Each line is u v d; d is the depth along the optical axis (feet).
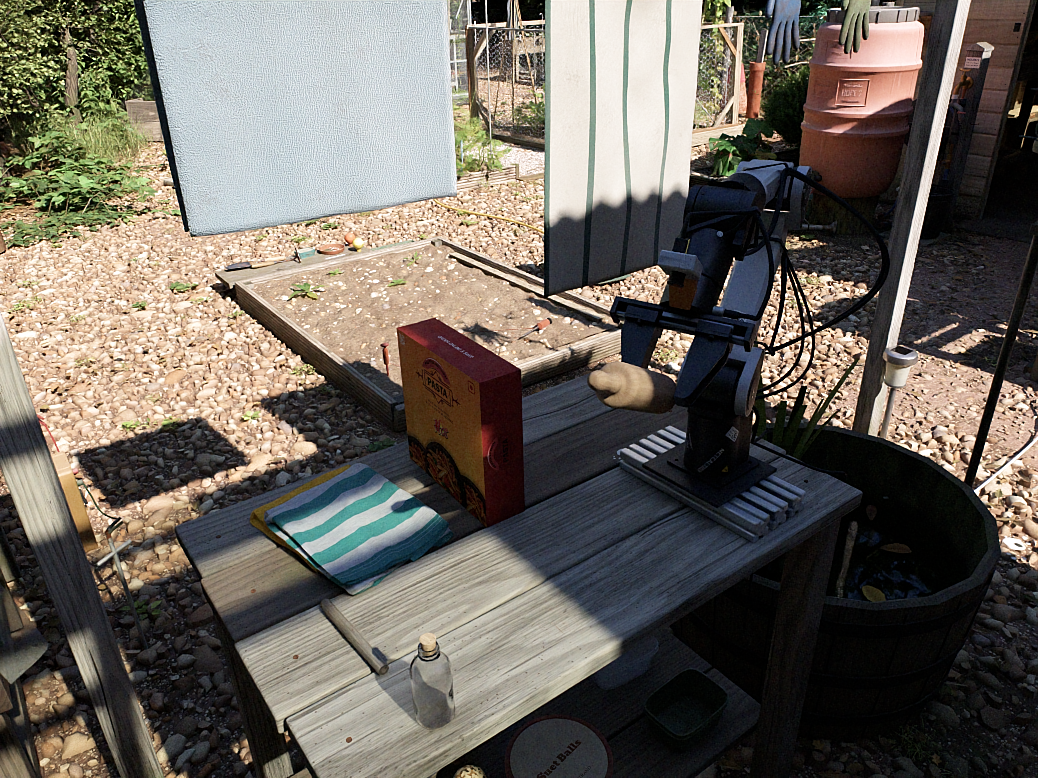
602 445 3.952
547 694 2.636
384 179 4.005
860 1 5.861
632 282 13.397
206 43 3.304
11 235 16.883
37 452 3.489
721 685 4.566
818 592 3.764
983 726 5.381
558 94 4.570
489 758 4.179
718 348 2.590
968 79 14.110
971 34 14.861
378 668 2.655
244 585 3.098
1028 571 6.688
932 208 14.437
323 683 2.652
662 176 5.283
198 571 3.197
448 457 3.504
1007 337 6.131
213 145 3.461
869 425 8.302
